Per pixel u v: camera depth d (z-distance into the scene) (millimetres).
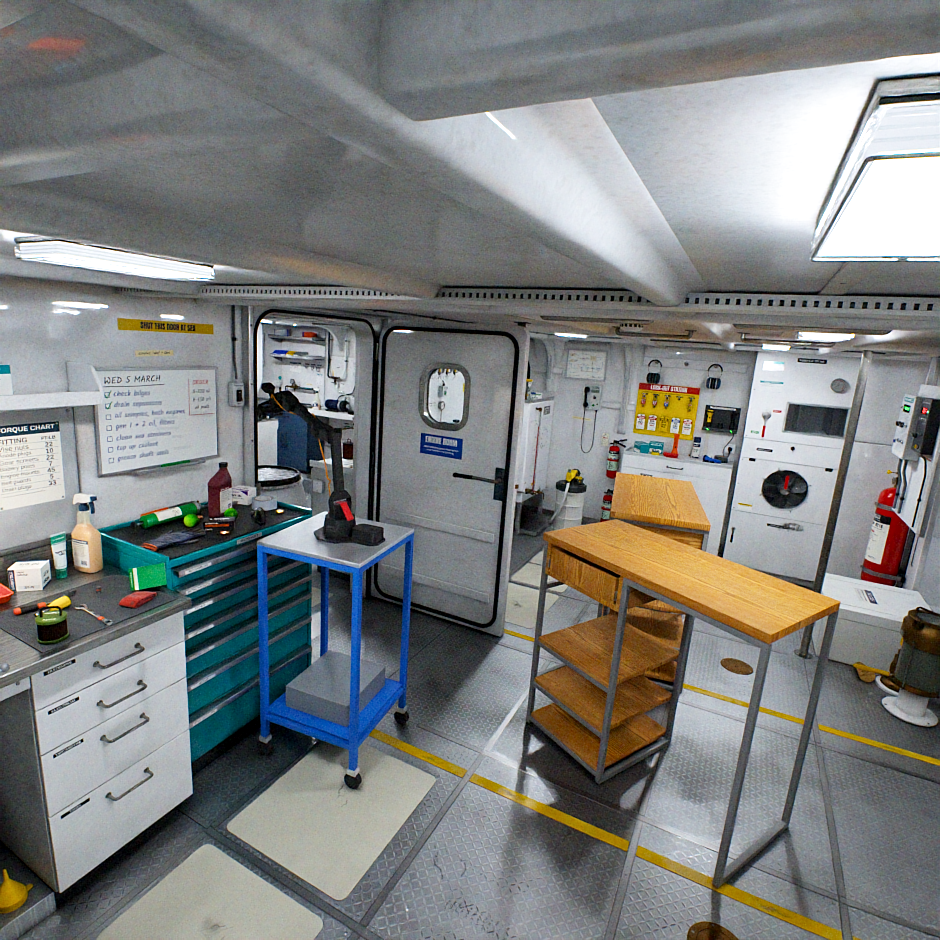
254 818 2068
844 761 2574
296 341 7371
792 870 1993
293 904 1760
